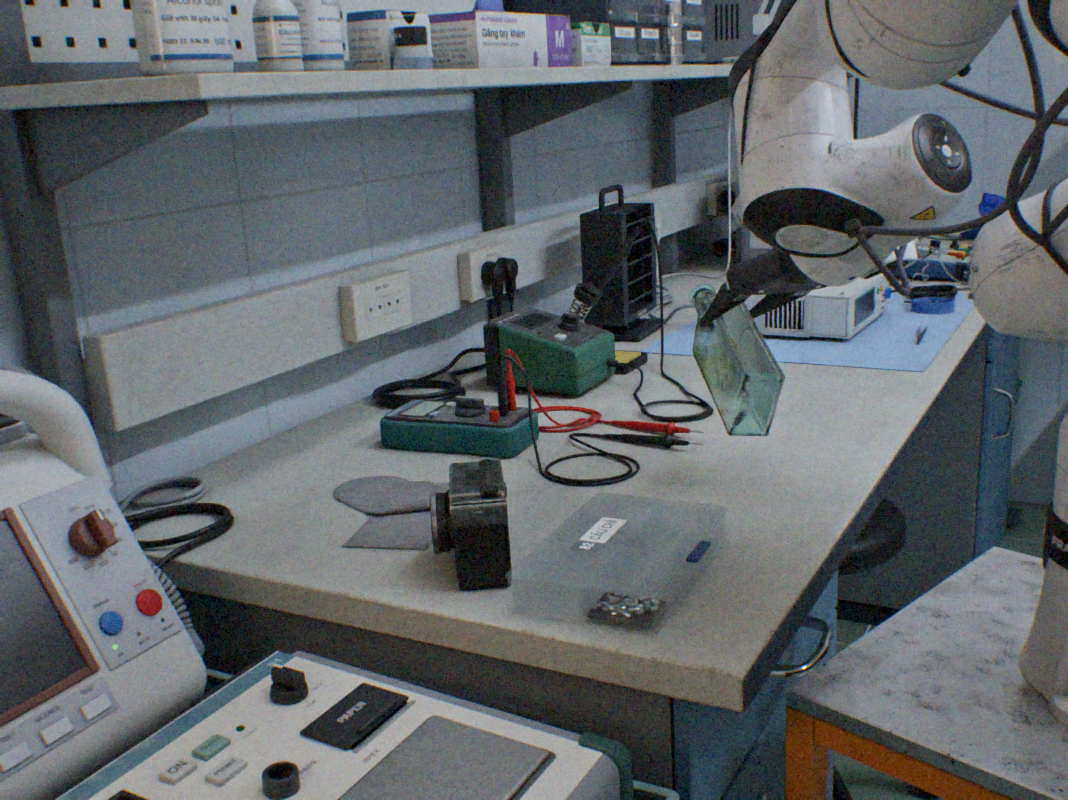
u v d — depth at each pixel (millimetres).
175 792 665
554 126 2043
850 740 870
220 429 1360
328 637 1004
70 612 801
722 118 2824
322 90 1016
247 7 1288
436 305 1612
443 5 1635
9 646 757
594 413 1438
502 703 790
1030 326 797
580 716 894
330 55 1133
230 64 1000
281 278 1432
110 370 1109
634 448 1312
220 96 907
